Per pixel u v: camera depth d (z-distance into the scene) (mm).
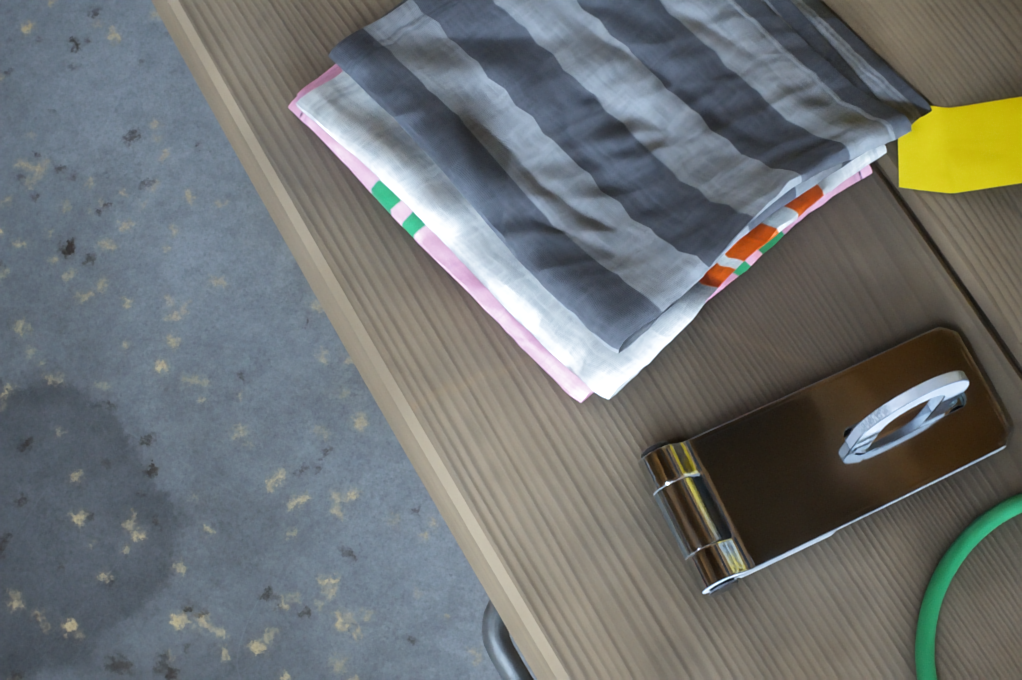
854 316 515
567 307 494
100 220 1463
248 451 1387
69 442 1384
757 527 479
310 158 529
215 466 1381
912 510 491
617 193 513
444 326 509
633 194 513
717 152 519
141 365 1413
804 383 506
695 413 501
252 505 1369
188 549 1353
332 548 1358
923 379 498
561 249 501
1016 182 518
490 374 504
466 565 1356
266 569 1349
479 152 511
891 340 512
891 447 490
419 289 513
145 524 1360
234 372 1413
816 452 488
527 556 483
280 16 549
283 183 526
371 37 529
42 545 1349
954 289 519
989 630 478
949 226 528
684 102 526
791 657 473
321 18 550
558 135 521
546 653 474
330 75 536
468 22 535
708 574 469
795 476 485
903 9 559
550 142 519
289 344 1424
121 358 1414
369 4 552
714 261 494
